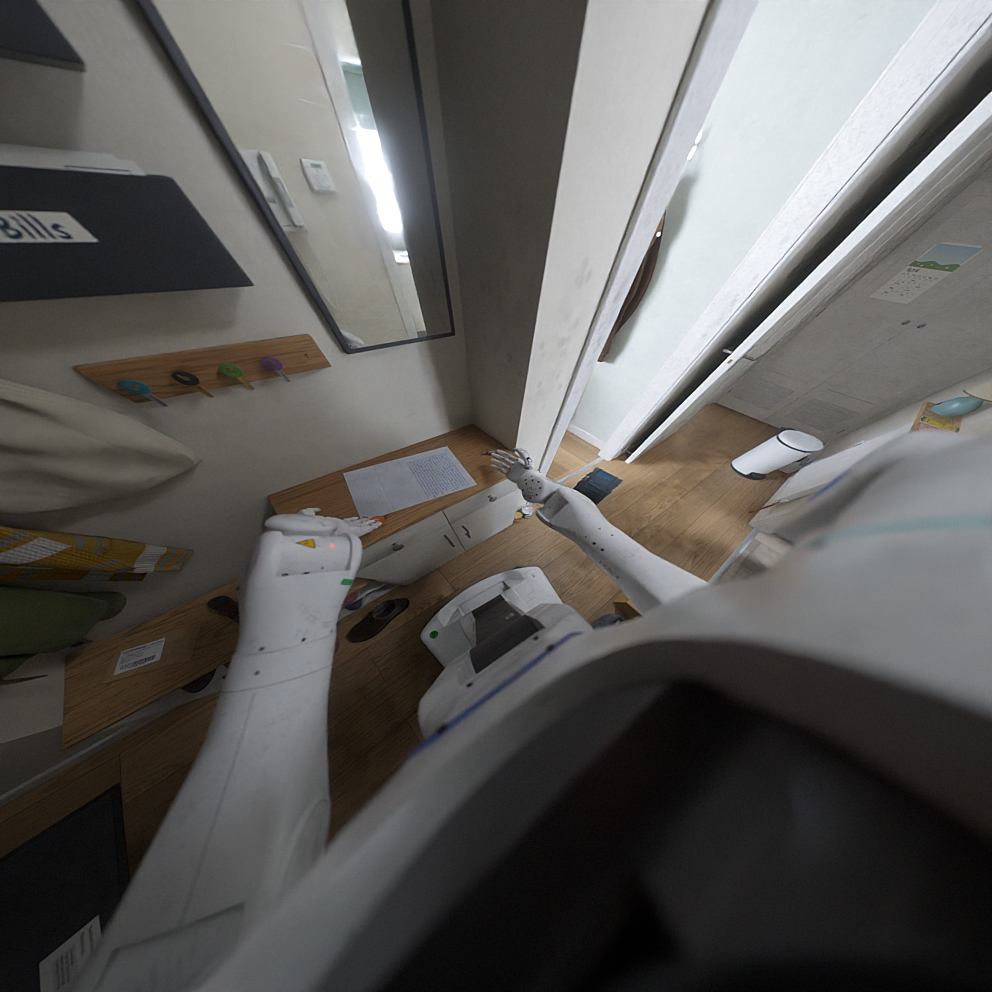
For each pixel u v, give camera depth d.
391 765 0.877
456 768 0.080
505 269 0.414
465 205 0.392
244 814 0.167
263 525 0.745
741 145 0.761
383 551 0.698
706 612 0.069
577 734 0.066
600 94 0.250
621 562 0.344
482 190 0.358
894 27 0.546
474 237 0.417
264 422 0.517
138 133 0.242
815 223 0.714
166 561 0.590
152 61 0.223
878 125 0.578
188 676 0.689
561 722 0.077
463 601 0.967
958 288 1.422
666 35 0.243
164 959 0.135
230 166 0.281
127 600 0.685
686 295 1.072
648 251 1.024
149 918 0.141
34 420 0.318
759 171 0.768
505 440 0.829
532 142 0.284
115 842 0.743
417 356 0.590
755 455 1.835
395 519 0.640
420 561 0.996
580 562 1.409
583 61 0.226
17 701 0.593
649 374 1.397
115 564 0.467
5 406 0.300
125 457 0.399
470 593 0.988
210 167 0.275
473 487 0.725
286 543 0.262
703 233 0.927
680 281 1.057
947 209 1.315
